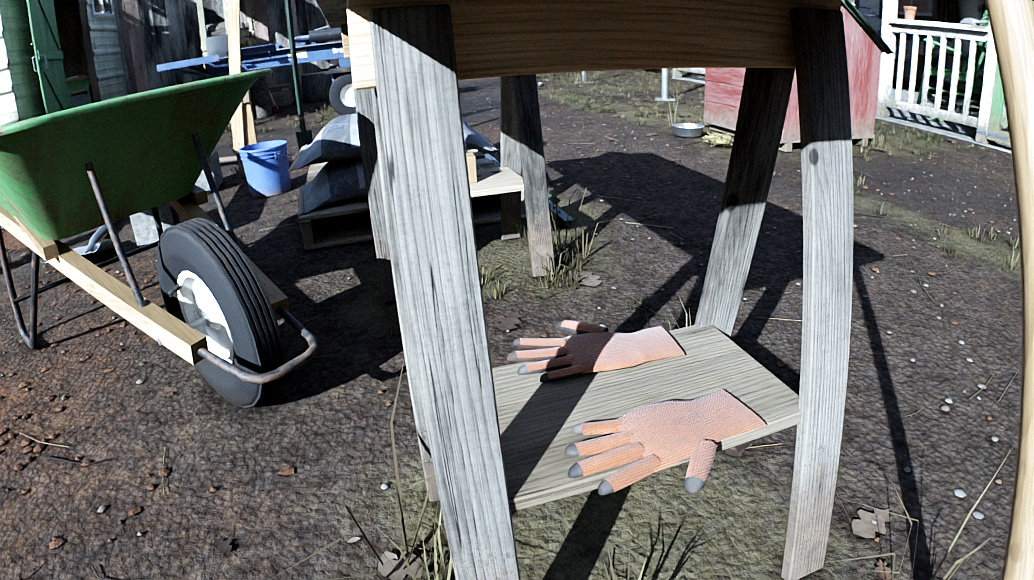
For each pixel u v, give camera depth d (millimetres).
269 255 1944
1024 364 301
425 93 447
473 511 528
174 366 1276
